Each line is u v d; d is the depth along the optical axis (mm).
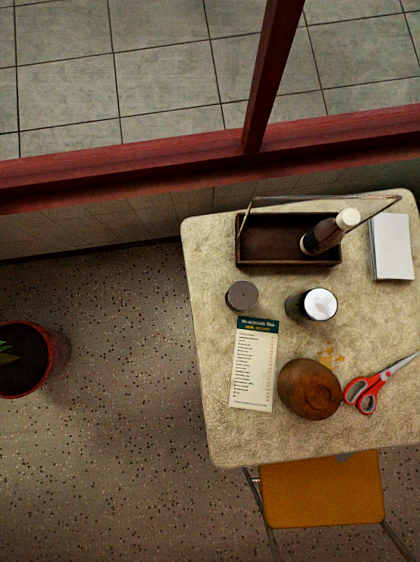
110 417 1300
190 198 944
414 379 597
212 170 889
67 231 1087
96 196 884
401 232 622
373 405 581
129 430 1289
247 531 1214
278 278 637
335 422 587
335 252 614
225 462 580
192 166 852
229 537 1212
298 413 533
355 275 634
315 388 520
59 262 1421
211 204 1018
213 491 1242
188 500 1238
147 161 833
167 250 1419
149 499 1243
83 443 1285
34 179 832
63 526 1233
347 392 584
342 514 790
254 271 641
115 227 1114
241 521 1221
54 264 1420
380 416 587
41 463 1276
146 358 1338
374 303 623
